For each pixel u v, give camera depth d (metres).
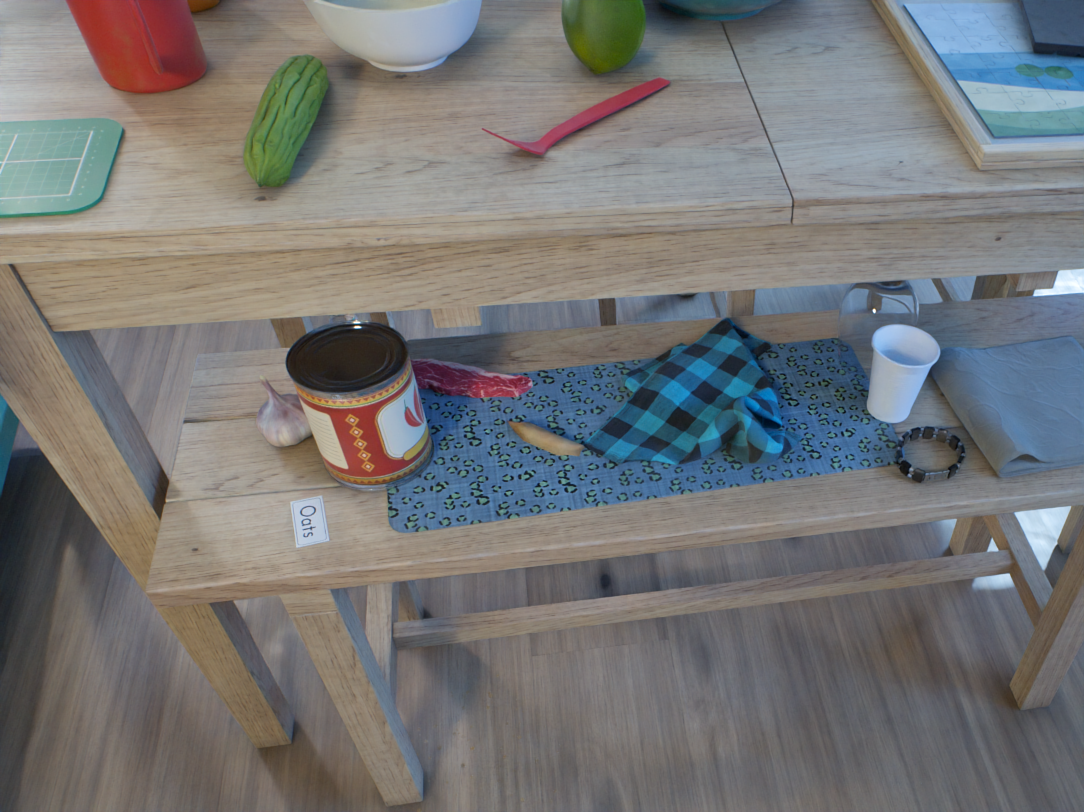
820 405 1.060
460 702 1.323
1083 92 0.878
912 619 1.464
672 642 1.408
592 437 1.003
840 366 1.104
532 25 0.908
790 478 0.988
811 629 1.440
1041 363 1.127
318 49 0.849
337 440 0.889
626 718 1.325
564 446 0.980
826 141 0.809
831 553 1.535
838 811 1.261
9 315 0.748
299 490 0.936
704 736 1.316
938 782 1.297
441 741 1.285
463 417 1.010
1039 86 0.880
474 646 1.381
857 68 0.898
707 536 0.944
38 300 0.749
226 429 0.979
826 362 1.106
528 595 1.443
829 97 0.858
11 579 1.398
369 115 0.785
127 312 0.770
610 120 0.806
